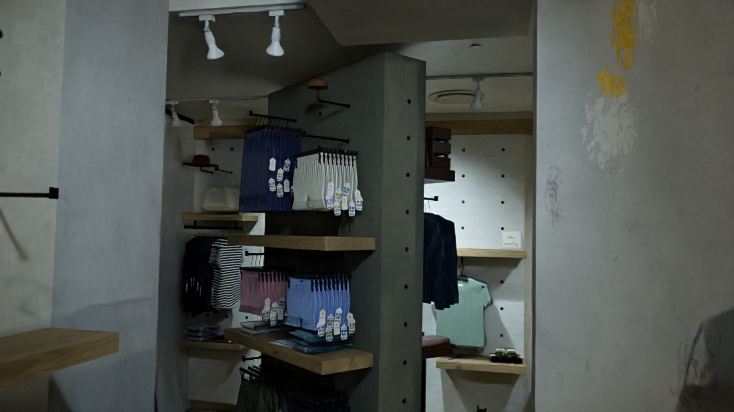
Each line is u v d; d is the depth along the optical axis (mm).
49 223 2192
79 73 2459
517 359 5100
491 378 5432
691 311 2275
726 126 2282
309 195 3529
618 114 2371
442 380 5528
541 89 2442
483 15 2914
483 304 5219
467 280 5255
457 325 5253
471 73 4207
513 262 5444
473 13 2891
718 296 2257
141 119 2894
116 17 2696
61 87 2246
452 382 5507
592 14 2413
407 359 3539
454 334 5255
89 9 2516
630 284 2328
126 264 2786
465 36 3226
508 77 4293
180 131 5909
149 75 2957
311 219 4064
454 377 5506
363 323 3541
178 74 4391
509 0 2723
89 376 2537
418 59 3661
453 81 4434
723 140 2282
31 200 2105
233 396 5975
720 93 2293
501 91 4710
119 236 2732
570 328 2368
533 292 2542
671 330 2287
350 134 3739
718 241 2267
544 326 2390
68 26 2393
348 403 3625
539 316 2397
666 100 2334
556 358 2374
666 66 2341
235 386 5976
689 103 2316
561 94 2423
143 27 2903
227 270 5621
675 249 2299
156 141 3024
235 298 5821
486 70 4123
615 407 2316
